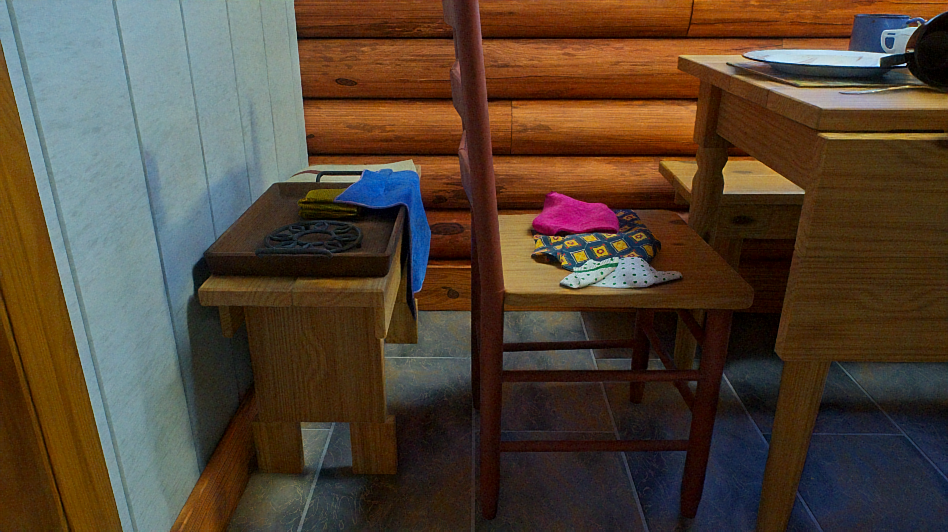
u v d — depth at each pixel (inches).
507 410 60.39
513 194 73.95
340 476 52.40
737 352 69.70
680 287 41.78
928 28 37.59
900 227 32.91
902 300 34.37
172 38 40.10
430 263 77.97
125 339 34.89
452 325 75.28
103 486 32.53
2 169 25.48
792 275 34.66
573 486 51.31
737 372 66.15
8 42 26.06
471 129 37.49
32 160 27.50
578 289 41.54
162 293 38.99
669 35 68.42
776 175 65.80
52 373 28.56
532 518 48.27
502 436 56.95
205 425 45.31
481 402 44.62
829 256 33.61
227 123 49.03
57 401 28.91
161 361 38.91
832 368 66.80
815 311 34.69
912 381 64.61
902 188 32.17
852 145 31.44
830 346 35.44
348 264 42.78
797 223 61.82
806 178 38.87
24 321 26.77
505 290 41.63
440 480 51.96
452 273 76.71
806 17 66.54
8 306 25.95
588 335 73.10
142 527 36.78
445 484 51.55
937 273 33.78
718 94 52.56
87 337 31.70
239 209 51.61
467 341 71.94
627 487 51.20
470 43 35.68
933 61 38.18
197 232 43.85
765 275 76.11
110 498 33.16
